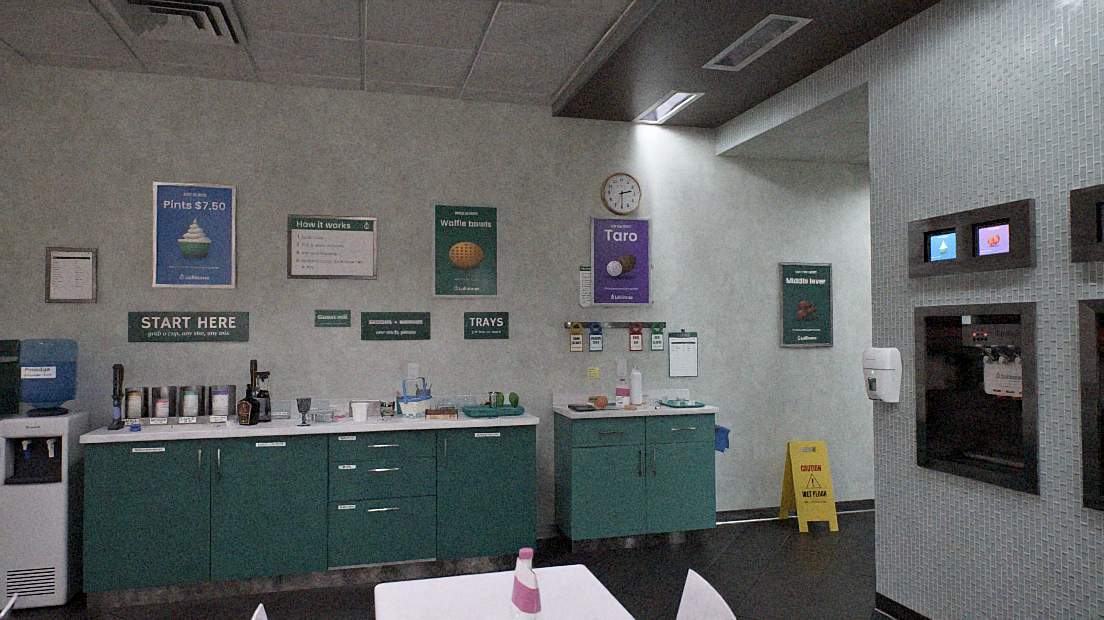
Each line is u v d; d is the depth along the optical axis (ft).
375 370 14.662
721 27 11.164
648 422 14.753
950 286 10.115
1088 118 8.196
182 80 13.837
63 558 11.764
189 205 13.785
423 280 14.967
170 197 13.700
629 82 13.651
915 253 10.611
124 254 13.494
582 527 14.318
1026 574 8.948
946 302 10.181
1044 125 8.724
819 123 14.218
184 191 13.768
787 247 17.308
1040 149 8.777
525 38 12.075
